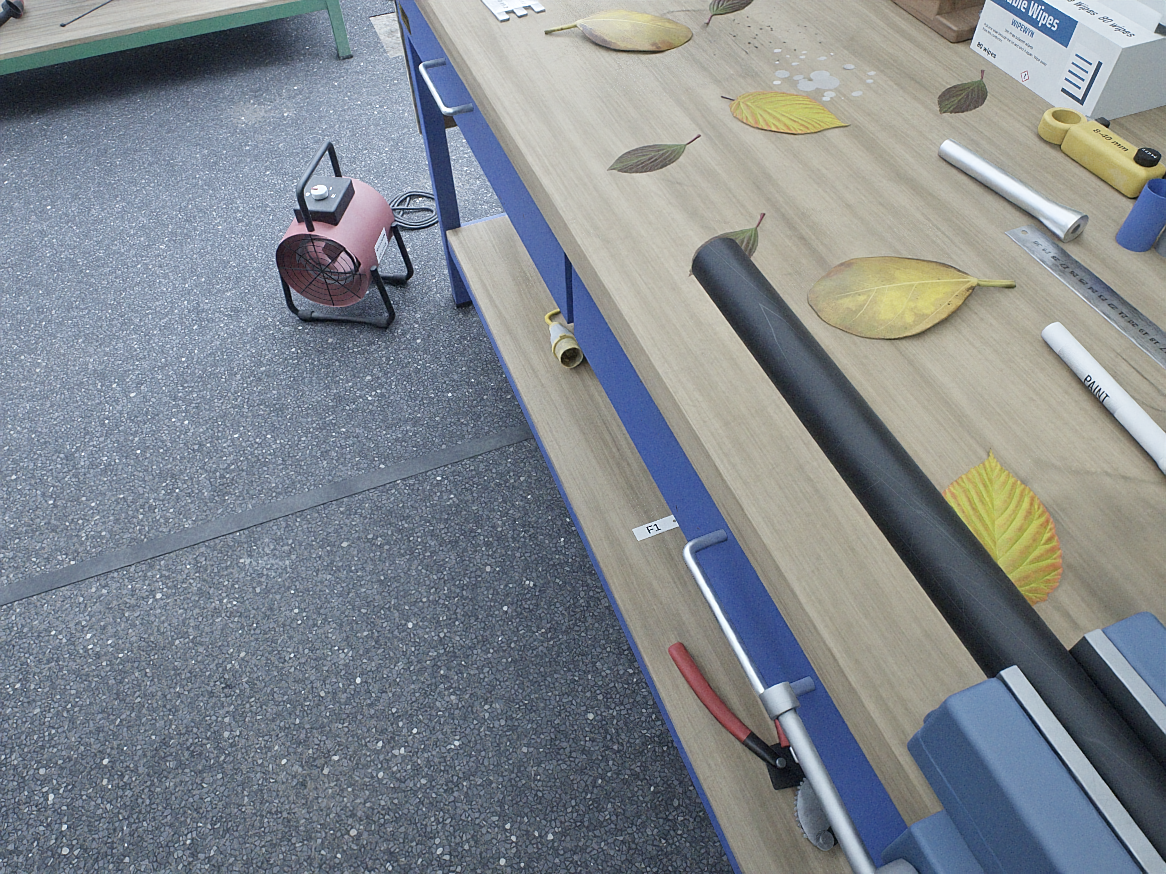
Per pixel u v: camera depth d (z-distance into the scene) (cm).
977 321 61.5
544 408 144.7
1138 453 53.5
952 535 36.2
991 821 30.7
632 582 123.0
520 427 170.3
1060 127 73.5
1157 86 76.6
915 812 42.2
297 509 159.3
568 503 135.7
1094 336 60.1
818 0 94.6
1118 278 63.9
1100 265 64.9
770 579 51.3
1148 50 72.6
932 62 85.2
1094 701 31.5
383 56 270.0
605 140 77.9
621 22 89.4
